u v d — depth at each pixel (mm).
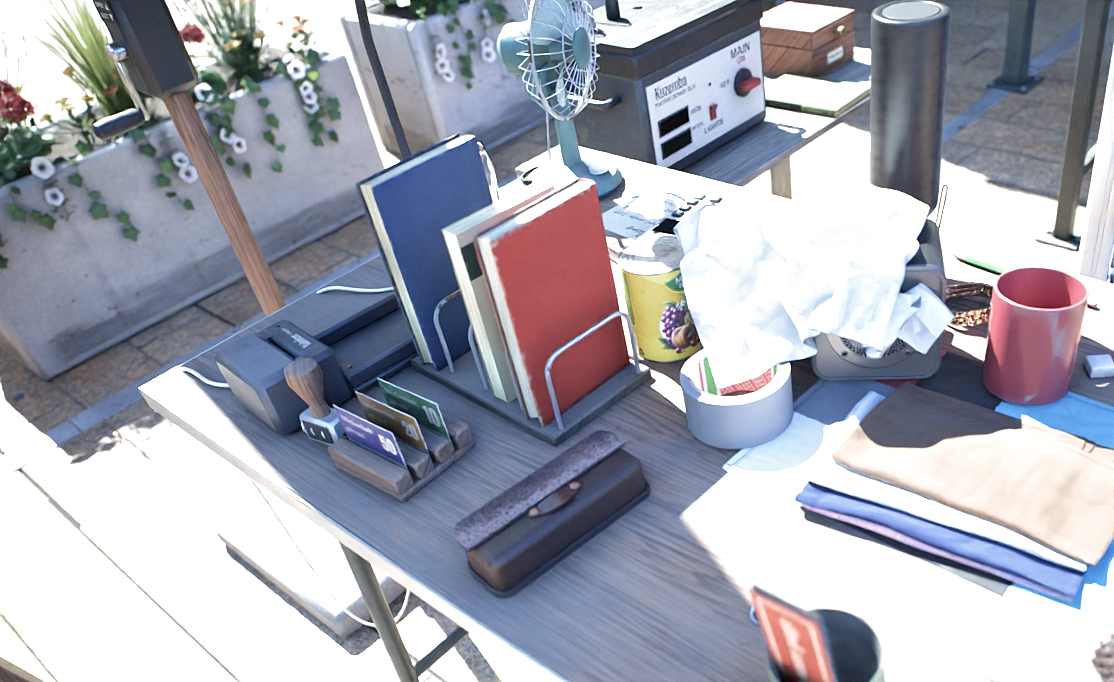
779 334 850
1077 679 630
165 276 2615
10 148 2265
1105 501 736
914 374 873
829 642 614
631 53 1420
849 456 783
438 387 958
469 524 740
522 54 1094
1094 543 706
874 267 788
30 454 2232
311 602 1704
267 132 2671
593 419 893
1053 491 742
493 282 783
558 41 1096
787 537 754
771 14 1923
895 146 908
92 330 2514
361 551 812
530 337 815
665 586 728
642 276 886
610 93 1497
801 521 766
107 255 2475
